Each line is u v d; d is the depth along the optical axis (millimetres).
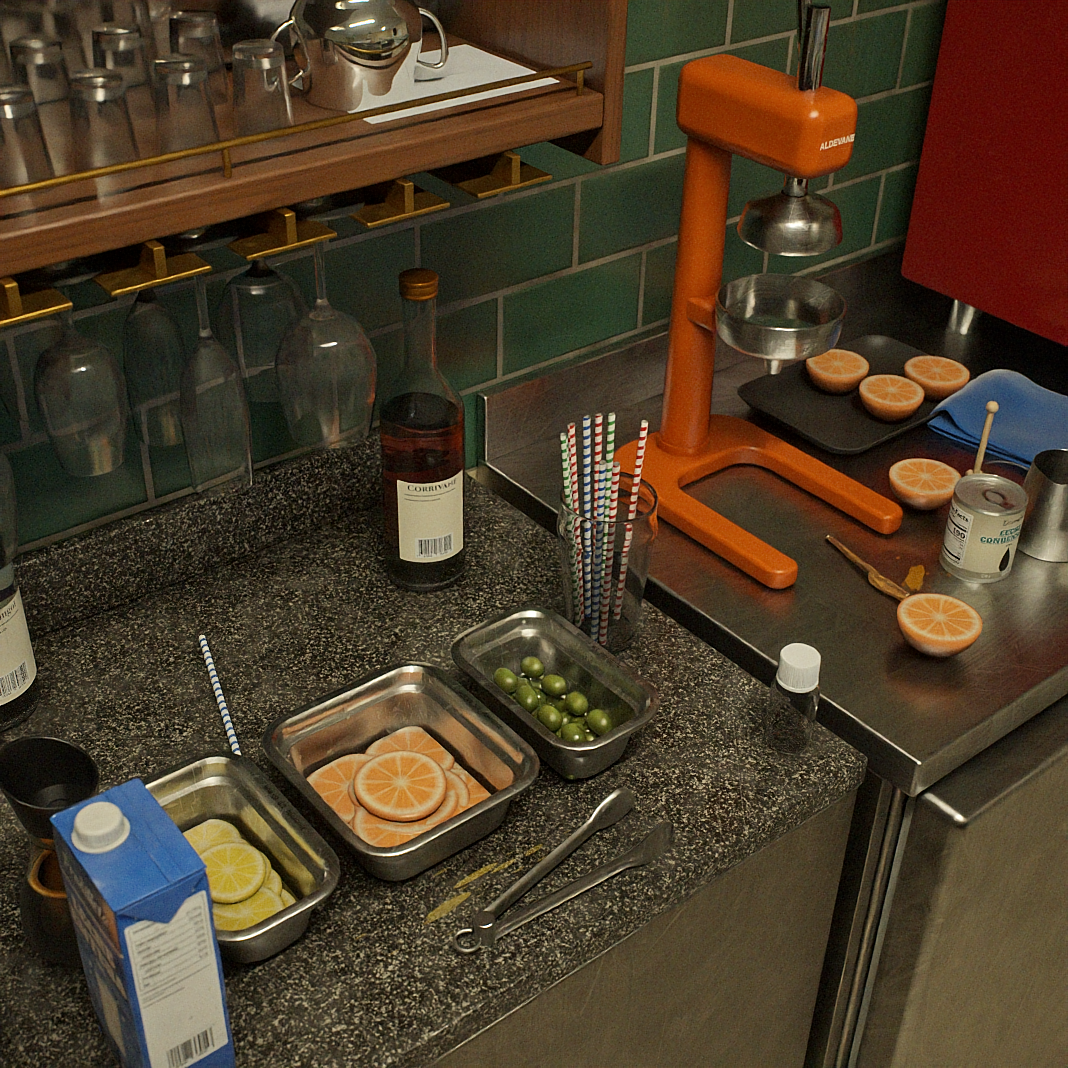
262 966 1002
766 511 1492
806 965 1308
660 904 1076
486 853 1093
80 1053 942
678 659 1290
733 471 1556
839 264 1818
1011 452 1579
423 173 1359
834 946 1359
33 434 1225
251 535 1397
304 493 1415
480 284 1467
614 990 1098
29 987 984
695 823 1124
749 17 1537
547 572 1395
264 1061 940
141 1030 851
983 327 1861
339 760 1141
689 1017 1202
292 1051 947
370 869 1054
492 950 1018
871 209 1825
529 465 1557
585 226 1523
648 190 1558
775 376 1700
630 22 1436
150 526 1317
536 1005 1034
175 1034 870
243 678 1255
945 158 1724
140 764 1165
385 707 1167
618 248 1569
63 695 1232
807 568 1410
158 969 835
